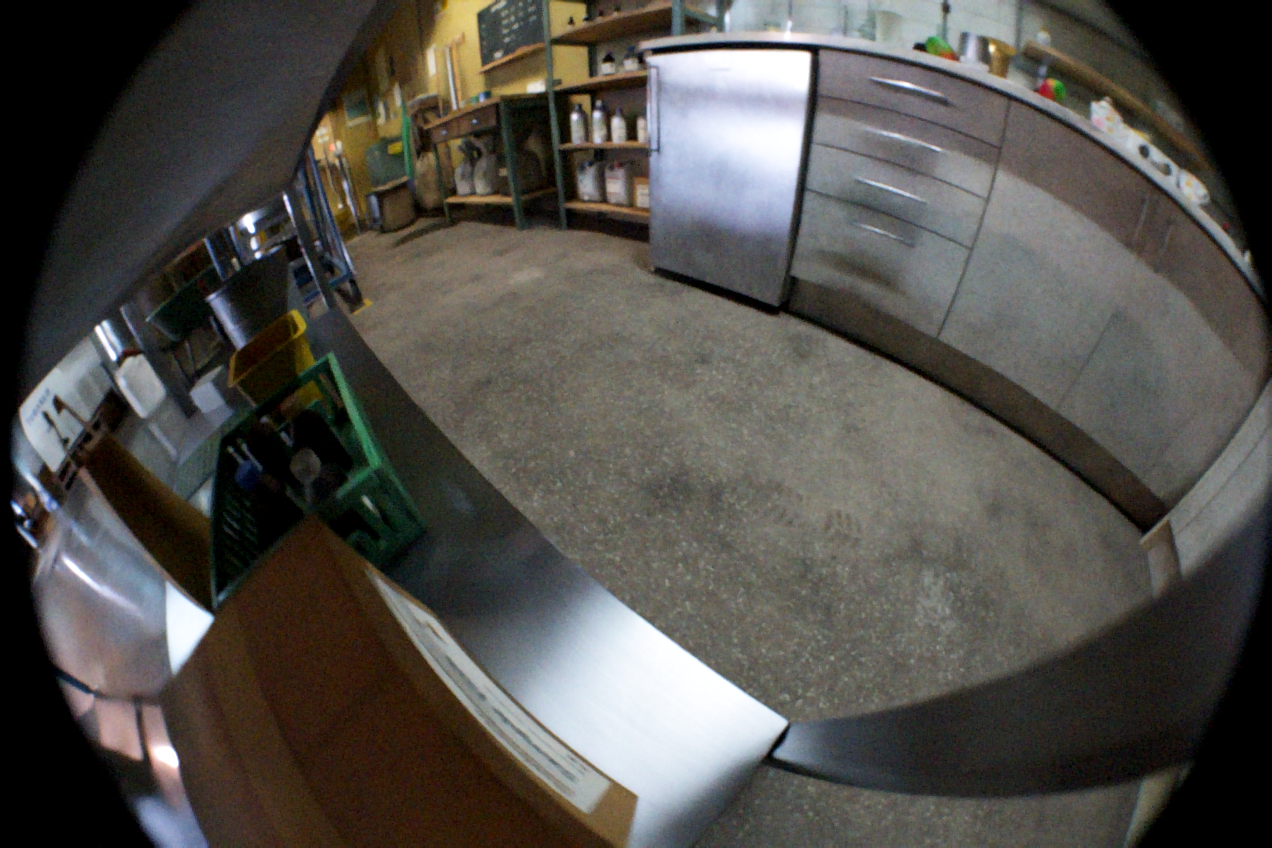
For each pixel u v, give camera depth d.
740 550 0.627
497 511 0.431
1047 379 0.641
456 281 1.491
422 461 0.485
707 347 1.044
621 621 0.344
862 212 0.798
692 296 1.269
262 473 0.432
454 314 1.255
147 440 0.865
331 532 0.204
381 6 0.058
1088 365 0.520
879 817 0.292
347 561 0.192
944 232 0.673
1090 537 0.531
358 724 0.112
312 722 0.105
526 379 0.959
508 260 1.618
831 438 0.801
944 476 0.713
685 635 0.529
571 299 1.271
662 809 0.219
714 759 0.250
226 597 0.195
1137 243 0.260
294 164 0.305
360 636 0.143
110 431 0.937
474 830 0.088
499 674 0.302
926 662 0.451
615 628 0.339
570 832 0.096
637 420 0.846
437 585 0.362
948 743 0.080
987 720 0.069
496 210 2.547
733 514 0.677
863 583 0.566
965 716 0.082
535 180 1.942
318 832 0.064
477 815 0.094
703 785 0.233
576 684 0.300
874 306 0.943
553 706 0.284
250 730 0.087
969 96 0.400
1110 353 0.450
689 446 0.792
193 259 1.870
